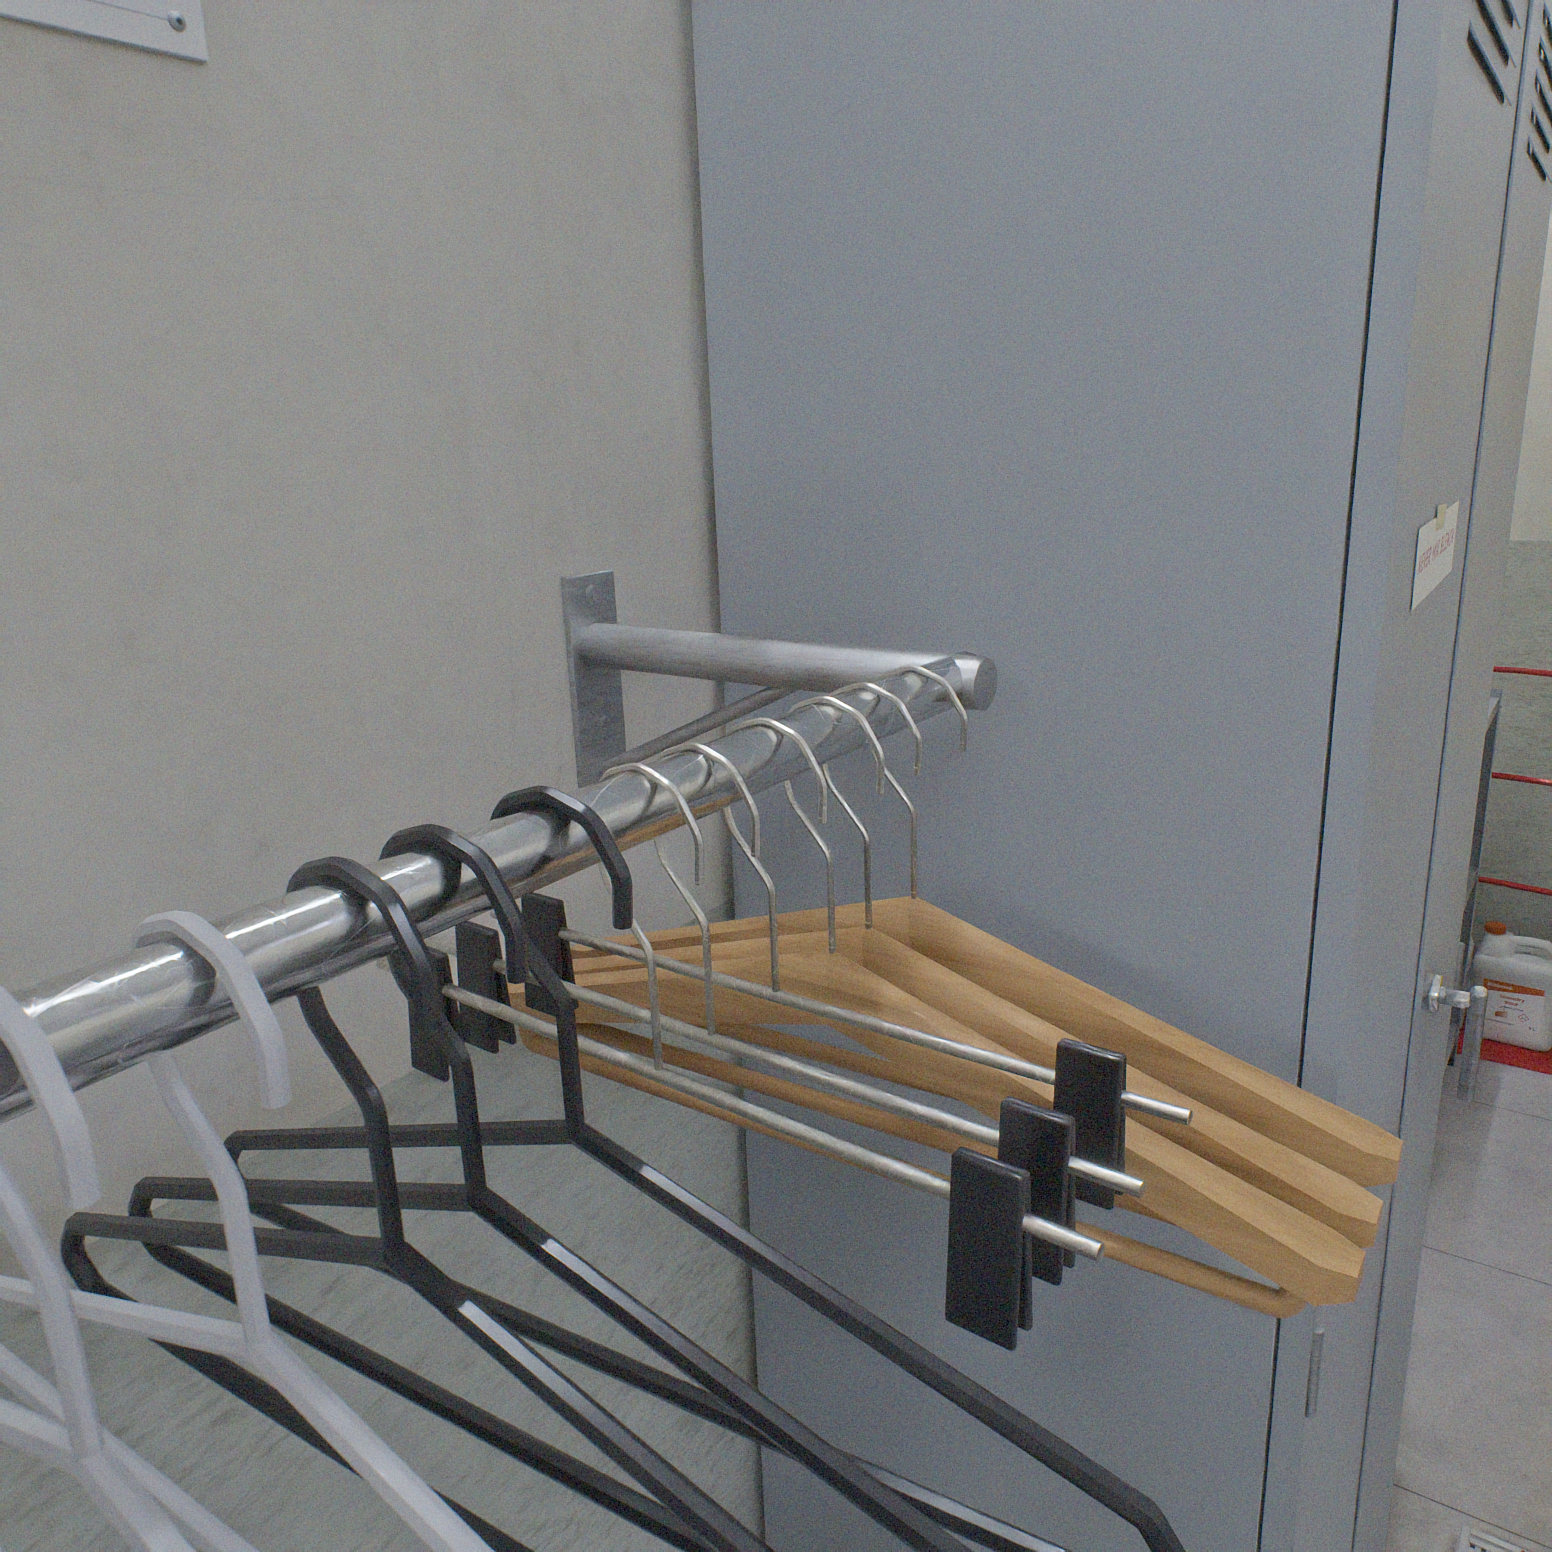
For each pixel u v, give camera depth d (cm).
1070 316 63.3
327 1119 61.3
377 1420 66.5
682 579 78.9
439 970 51.0
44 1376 51.1
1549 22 82.2
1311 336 57.3
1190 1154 46.8
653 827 40.3
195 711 52.9
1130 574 64.8
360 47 55.4
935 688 55.8
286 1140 49.2
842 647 62.4
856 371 70.8
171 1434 56.3
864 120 66.9
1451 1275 221.0
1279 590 60.8
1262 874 64.8
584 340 69.1
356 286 56.8
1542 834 315.7
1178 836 66.8
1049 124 61.6
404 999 64.4
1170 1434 76.6
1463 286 66.6
